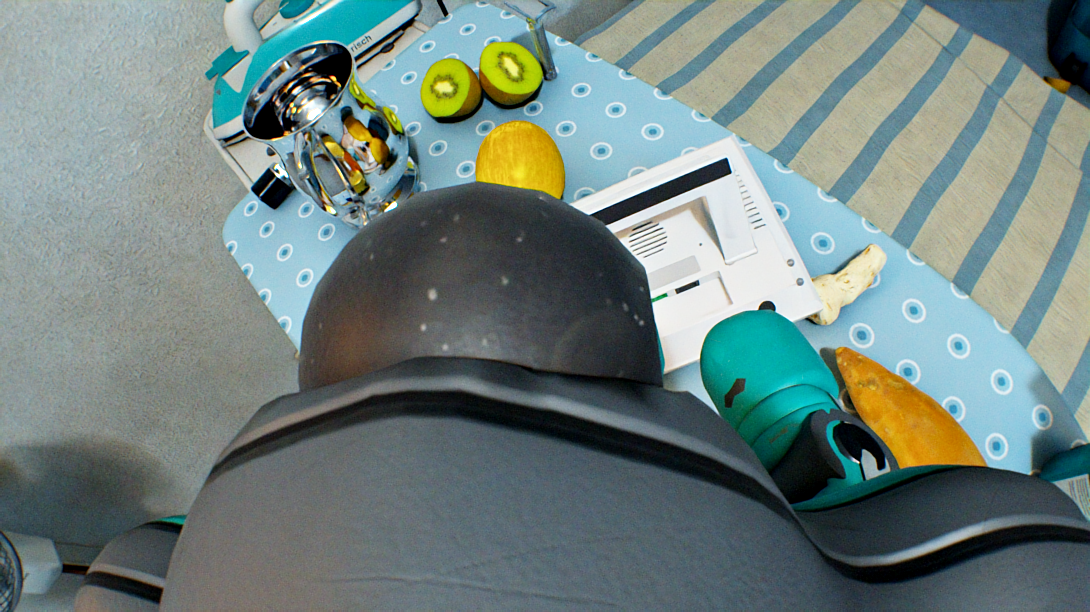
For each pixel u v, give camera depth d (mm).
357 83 358
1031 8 934
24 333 592
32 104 456
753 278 331
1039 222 667
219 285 833
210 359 906
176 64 573
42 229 547
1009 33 920
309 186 326
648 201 306
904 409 284
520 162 366
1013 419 301
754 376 115
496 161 369
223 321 882
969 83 776
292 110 400
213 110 536
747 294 330
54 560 551
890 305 348
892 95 796
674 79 880
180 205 697
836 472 90
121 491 894
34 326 601
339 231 464
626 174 427
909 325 340
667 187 301
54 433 709
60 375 673
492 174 371
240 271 851
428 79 469
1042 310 623
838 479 89
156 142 615
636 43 934
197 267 780
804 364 113
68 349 665
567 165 441
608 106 457
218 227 770
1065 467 253
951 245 687
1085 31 737
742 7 925
